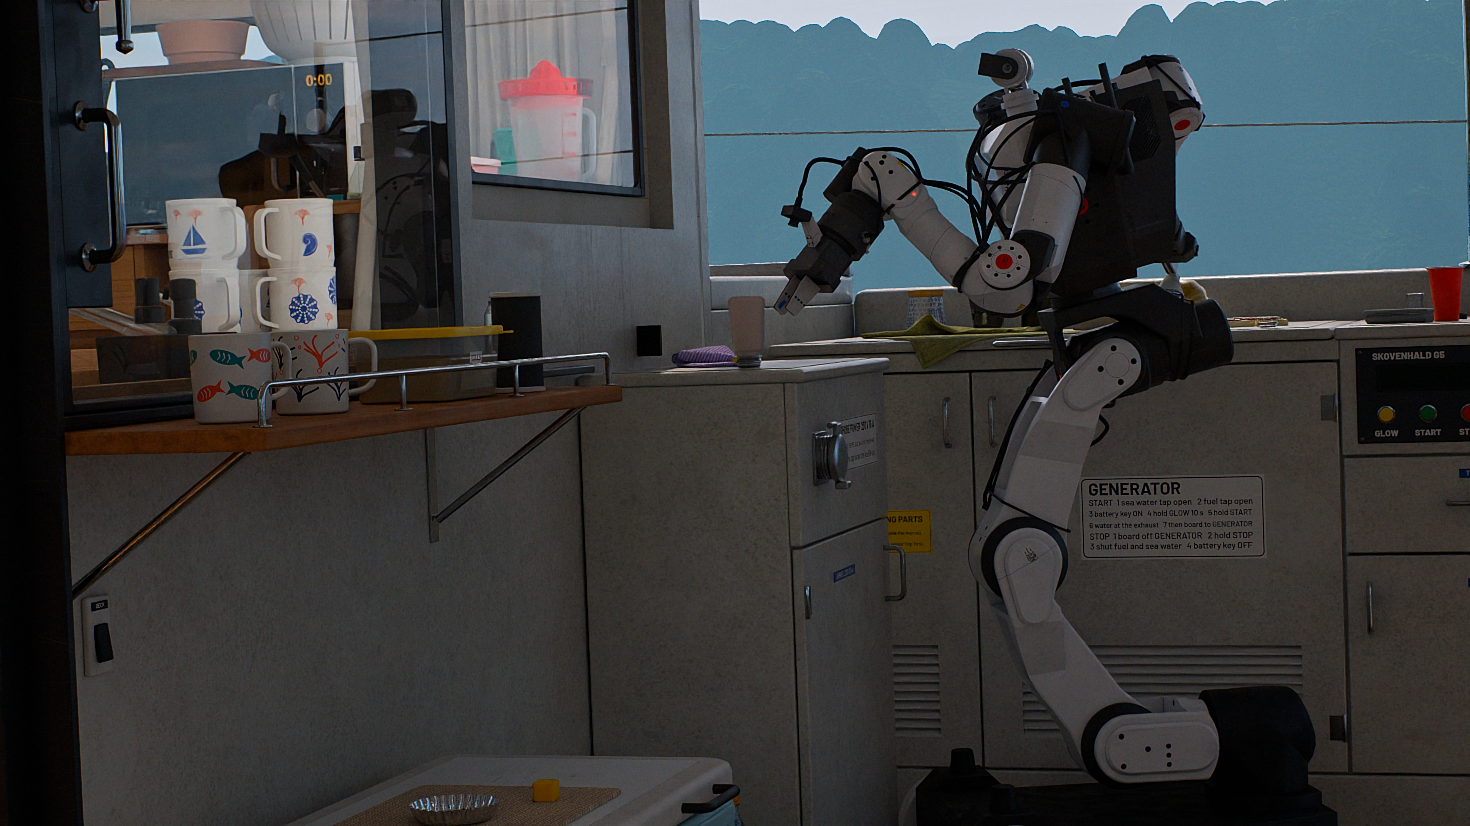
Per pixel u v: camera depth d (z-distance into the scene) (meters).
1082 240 4.257
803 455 3.963
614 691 4.042
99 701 2.688
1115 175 4.241
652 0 4.507
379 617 3.340
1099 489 4.768
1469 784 4.609
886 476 4.462
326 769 3.184
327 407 2.779
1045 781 4.824
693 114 4.640
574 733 3.999
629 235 4.296
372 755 3.310
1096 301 4.309
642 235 4.358
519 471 3.809
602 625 4.042
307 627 3.145
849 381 4.238
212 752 2.914
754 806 3.987
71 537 2.645
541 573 3.883
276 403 2.797
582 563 4.050
